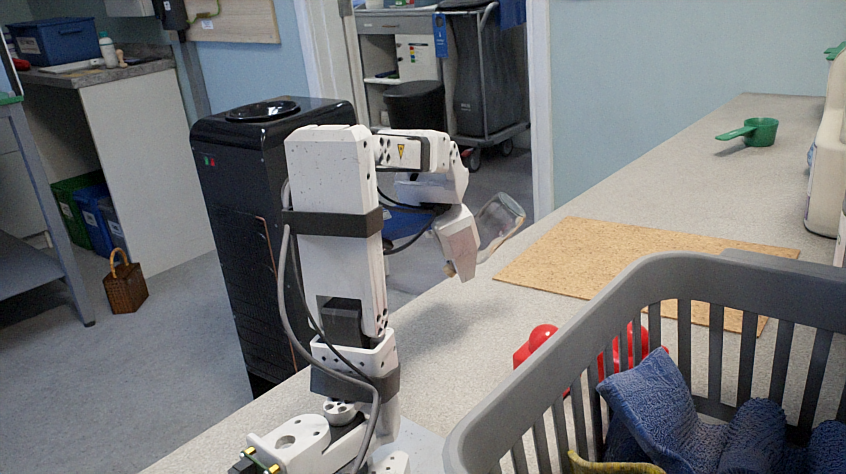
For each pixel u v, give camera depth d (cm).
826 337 47.8
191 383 229.9
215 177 162.9
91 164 362.4
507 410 39.1
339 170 43.1
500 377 63.8
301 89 251.5
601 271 80.4
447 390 62.7
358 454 43.3
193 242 324.9
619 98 171.1
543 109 184.7
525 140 434.8
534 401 41.3
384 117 437.3
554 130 186.9
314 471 44.9
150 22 302.6
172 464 57.2
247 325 180.5
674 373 50.9
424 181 60.3
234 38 263.3
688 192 101.0
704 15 151.0
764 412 46.9
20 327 279.1
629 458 46.9
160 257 313.8
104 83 280.2
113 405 222.9
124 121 289.3
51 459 201.3
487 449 37.9
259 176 151.9
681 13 154.0
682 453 48.2
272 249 159.7
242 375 231.3
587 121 179.3
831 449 43.4
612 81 170.6
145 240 306.7
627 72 167.2
